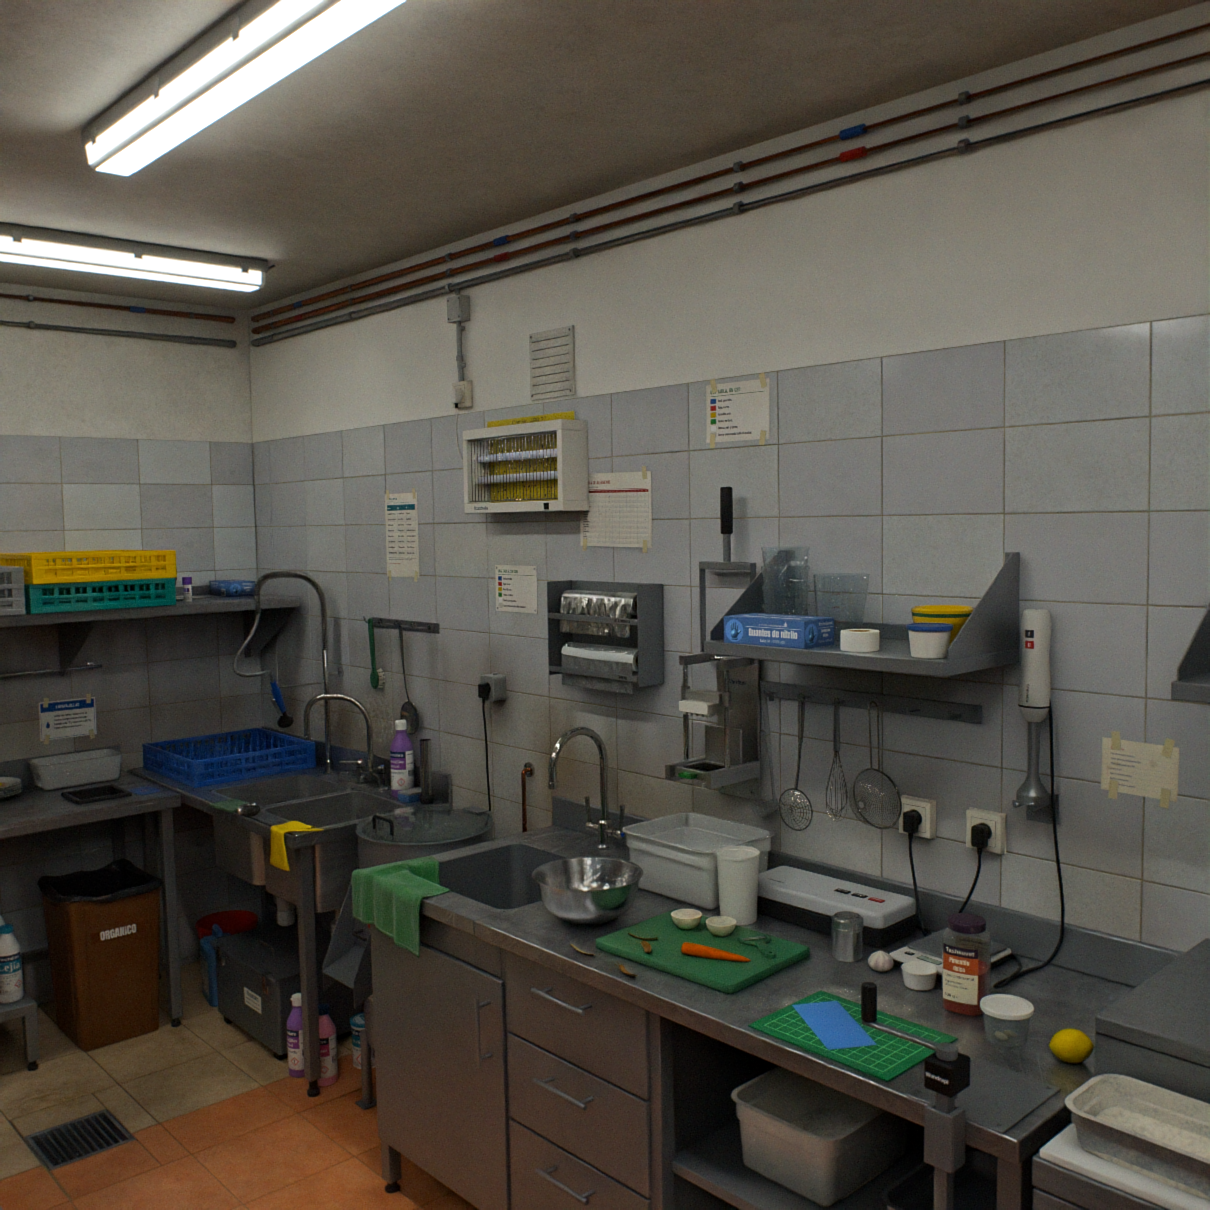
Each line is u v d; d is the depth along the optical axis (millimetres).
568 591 3333
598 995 2401
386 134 2696
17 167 2870
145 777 4432
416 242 3744
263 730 4859
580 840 3346
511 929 2620
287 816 3962
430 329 3880
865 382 2626
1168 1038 1707
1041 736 2364
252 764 4375
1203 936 2147
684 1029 2356
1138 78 2138
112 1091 3706
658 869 2820
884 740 2647
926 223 2486
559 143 2786
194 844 4794
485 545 3725
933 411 2502
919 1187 2059
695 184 2968
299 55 2002
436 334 3856
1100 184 2204
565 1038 2491
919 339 2517
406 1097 2996
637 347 3160
